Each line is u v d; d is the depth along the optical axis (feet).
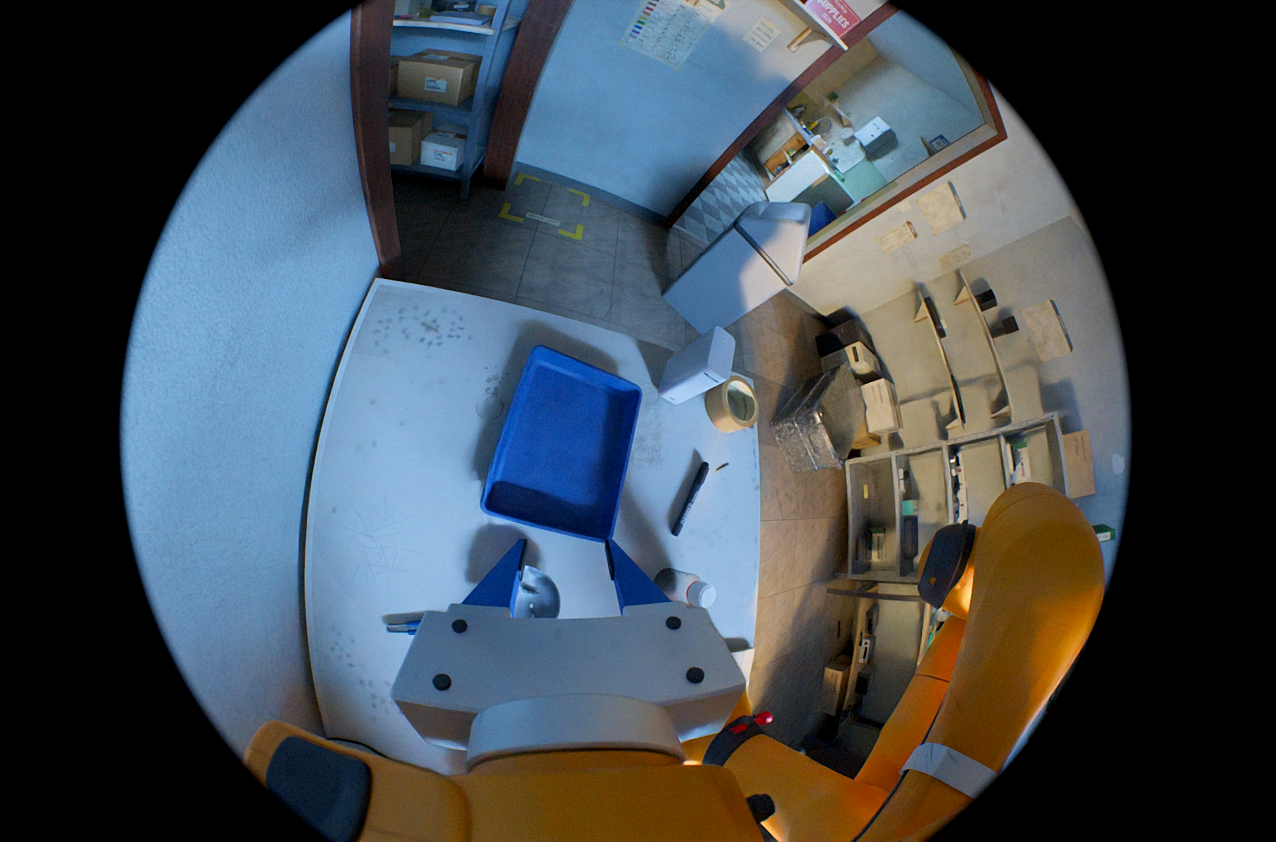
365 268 1.091
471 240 3.908
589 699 0.204
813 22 1.256
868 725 4.749
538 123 3.612
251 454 0.547
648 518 1.548
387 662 0.854
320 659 0.705
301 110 0.260
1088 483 1.538
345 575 0.872
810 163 7.361
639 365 1.722
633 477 1.559
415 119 2.590
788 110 8.448
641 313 5.043
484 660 0.264
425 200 3.636
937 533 0.801
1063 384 2.460
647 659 0.293
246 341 0.458
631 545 1.475
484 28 1.366
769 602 5.069
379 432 1.062
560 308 4.366
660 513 1.586
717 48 2.225
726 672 0.273
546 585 1.195
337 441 0.965
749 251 3.789
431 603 1.016
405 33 1.431
